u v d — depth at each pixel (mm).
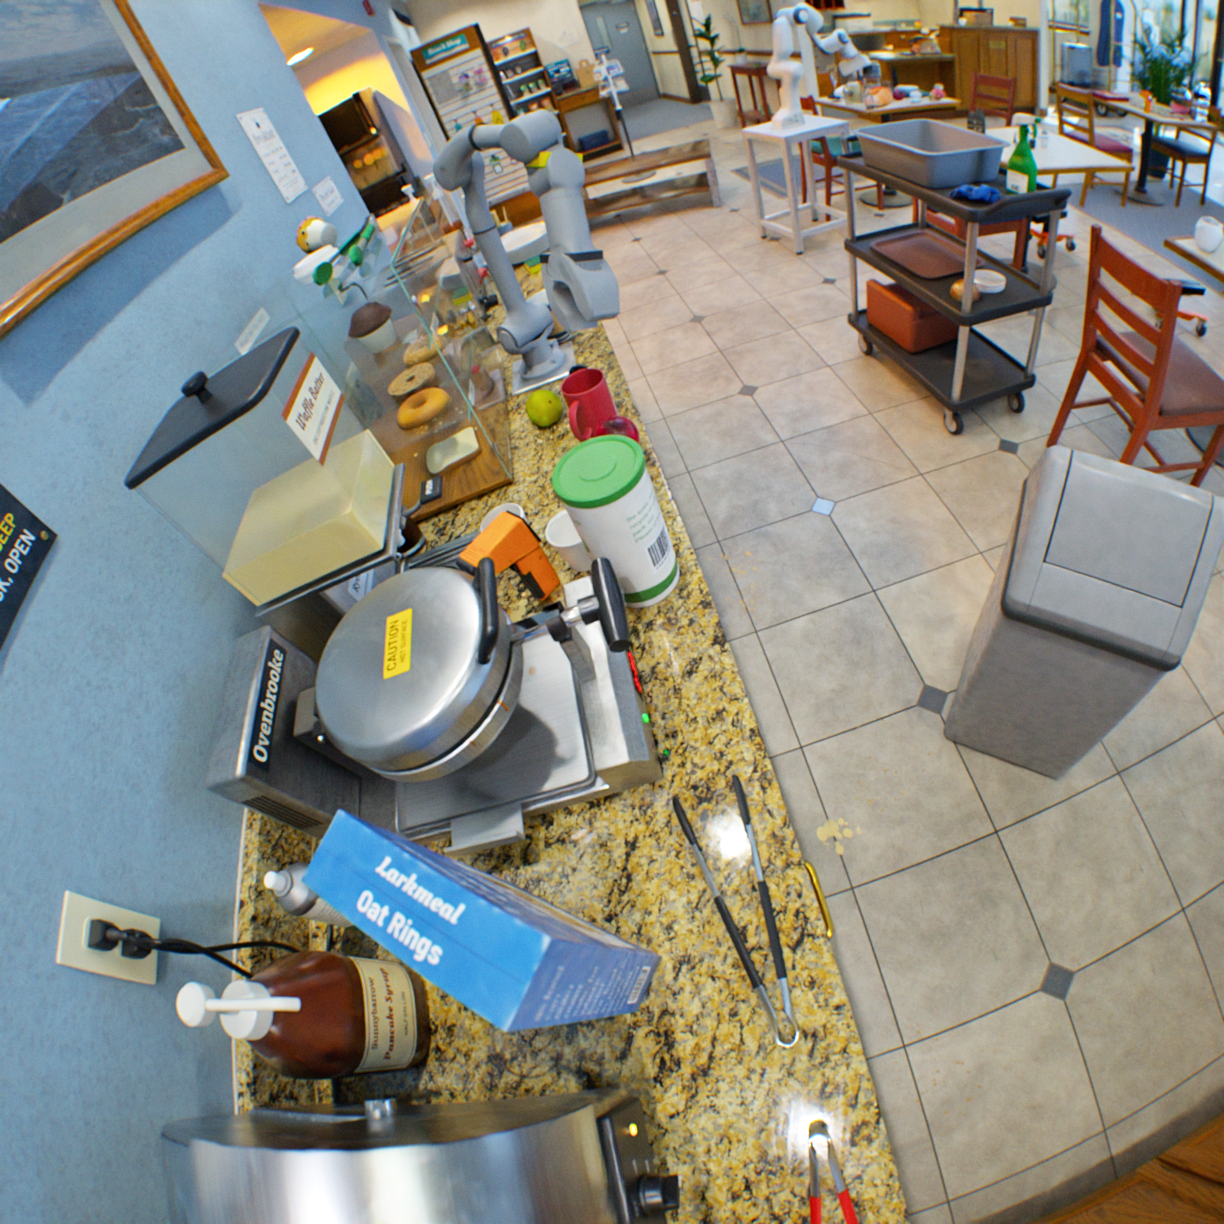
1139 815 1124
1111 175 3077
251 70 993
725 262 3242
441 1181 231
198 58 753
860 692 1554
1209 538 666
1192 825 1052
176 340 703
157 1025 392
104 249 517
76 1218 196
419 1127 301
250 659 584
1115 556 769
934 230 1934
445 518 1000
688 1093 445
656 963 514
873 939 1203
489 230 916
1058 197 1160
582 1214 266
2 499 385
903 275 1742
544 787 621
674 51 6591
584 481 627
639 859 587
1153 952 944
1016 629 937
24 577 404
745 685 1670
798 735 1541
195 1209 191
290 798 556
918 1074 1001
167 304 686
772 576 1852
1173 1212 419
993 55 3773
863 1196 349
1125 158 2430
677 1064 463
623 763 560
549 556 869
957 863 1234
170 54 654
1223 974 832
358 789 682
